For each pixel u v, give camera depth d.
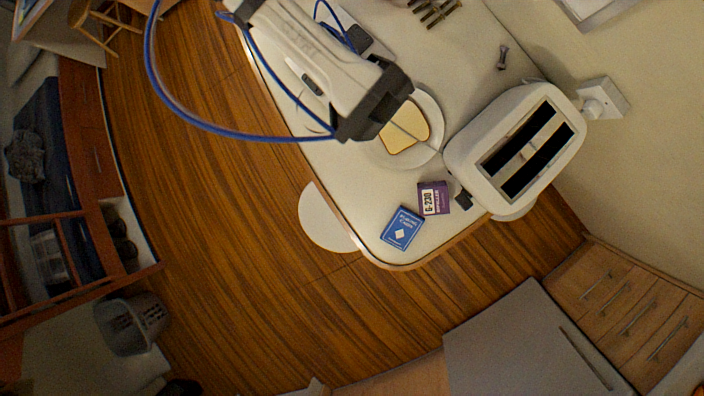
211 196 1.099
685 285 0.361
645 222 0.495
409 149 0.587
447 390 0.461
